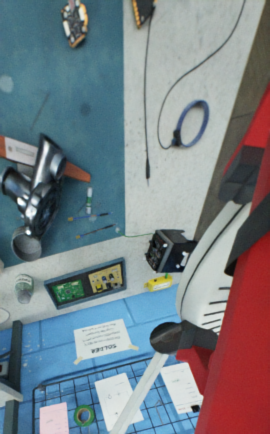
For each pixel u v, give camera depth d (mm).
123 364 575
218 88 349
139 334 661
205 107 359
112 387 536
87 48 286
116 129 364
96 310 766
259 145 72
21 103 316
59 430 493
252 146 73
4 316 709
